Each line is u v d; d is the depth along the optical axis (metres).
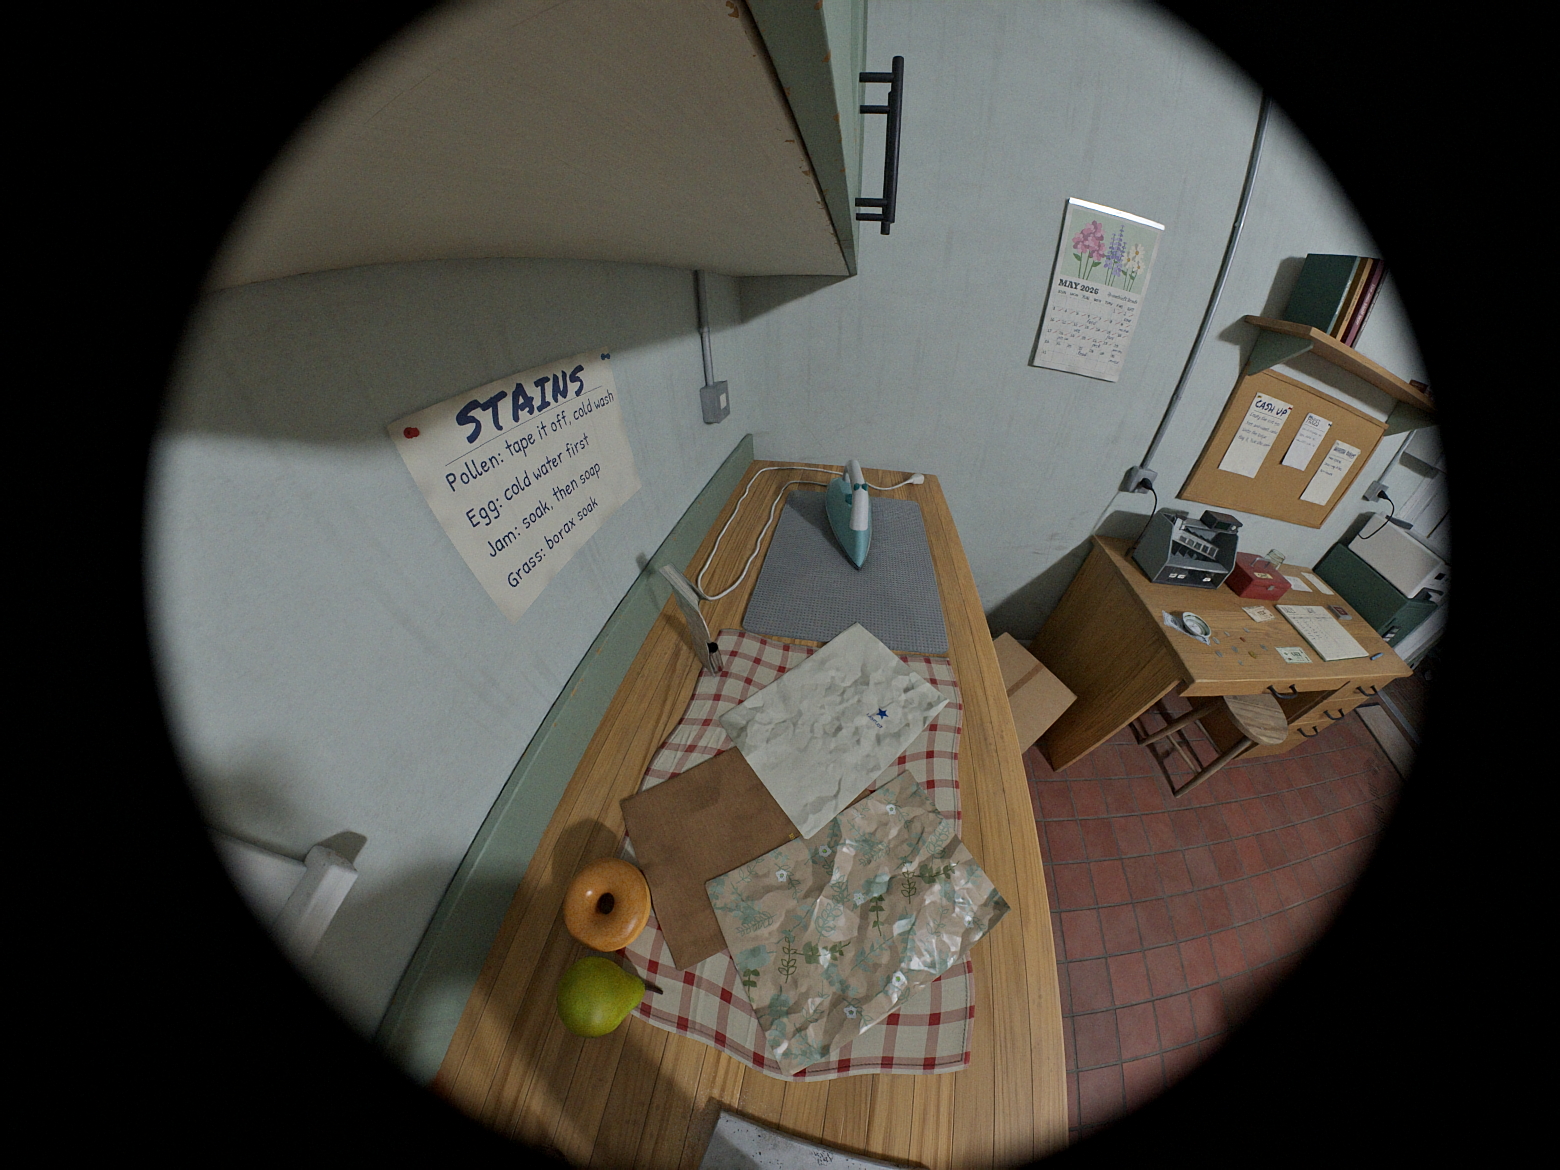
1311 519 0.801
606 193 0.145
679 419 0.649
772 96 0.075
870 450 1.085
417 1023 0.118
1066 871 0.831
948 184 0.609
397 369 0.175
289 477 0.119
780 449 1.134
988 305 0.765
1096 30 0.304
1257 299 0.529
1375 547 0.640
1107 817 0.940
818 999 0.218
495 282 0.235
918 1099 0.143
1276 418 0.670
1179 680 0.678
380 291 0.147
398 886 0.162
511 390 0.282
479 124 0.059
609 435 0.448
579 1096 0.131
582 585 0.431
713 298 0.702
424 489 0.213
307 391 0.121
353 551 0.164
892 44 0.430
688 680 0.512
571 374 0.357
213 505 0.080
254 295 0.077
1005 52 0.393
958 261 0.716
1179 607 0.800
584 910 0.245
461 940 0.188
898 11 0.378
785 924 0.272
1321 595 0.781
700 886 0.299
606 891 0.268
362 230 0.089
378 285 0.144
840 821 0.356
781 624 0.595
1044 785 1.075
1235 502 0.873
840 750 0.427
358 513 0.166
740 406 1.005
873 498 0.933
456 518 0.245
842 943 0.258
